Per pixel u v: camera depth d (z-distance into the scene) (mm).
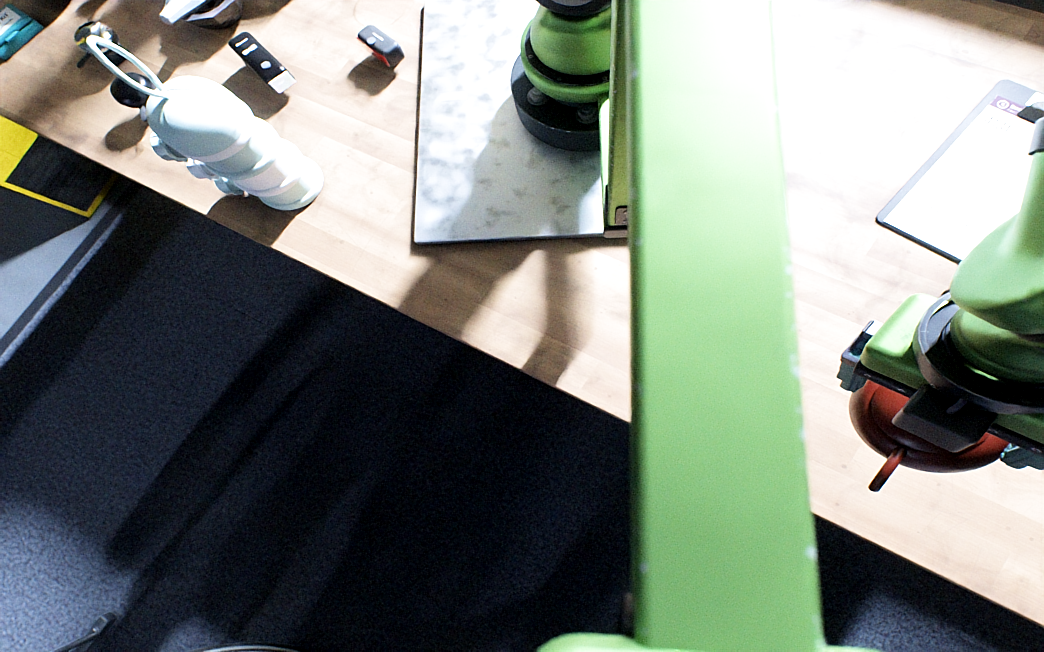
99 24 699
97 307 1592
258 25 730
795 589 84
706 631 84
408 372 1422
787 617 83
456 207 615
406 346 1439
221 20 704
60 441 1511
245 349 1499
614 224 485
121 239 1634
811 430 527
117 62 743
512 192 610
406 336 1445
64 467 1492
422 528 1329
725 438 90
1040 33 585
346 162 664
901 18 610
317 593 1328
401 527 1336
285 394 1454
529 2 663
